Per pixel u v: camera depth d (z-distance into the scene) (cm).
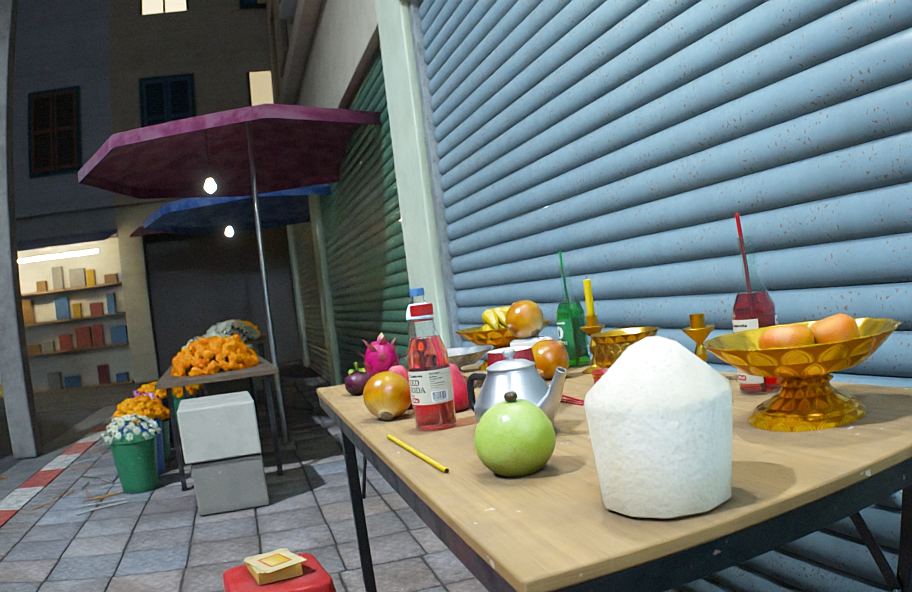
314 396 737.1
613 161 173.5
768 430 69.4
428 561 235.1
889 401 70.2
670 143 149.0
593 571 43.9
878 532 99.8
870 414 66.8
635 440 49.4
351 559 244.6
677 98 144.3
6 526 304.2
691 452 48.2
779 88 114.7
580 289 199.2
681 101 142.9
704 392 48.6
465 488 65.8
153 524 307.3
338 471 385.7
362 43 414.8
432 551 244.7
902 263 93.4
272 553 165.2
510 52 226.8
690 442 48.1
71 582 229.7
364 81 455.4
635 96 159.8
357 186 519.8
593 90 178.2
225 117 370.5
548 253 219.7
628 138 165.9
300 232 1017.4
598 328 132.3
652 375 50.3
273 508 322.0
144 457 372.9
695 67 136.8
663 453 48.2
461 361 132.8
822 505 50.3
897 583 68.8
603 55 170.9
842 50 99.5
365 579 153.4
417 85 323.5
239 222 835.5
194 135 487.1
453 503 61.4
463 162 285.4
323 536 273.9
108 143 382.2
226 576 159.4
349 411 123.3
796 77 110.6
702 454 48.2
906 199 91.2
